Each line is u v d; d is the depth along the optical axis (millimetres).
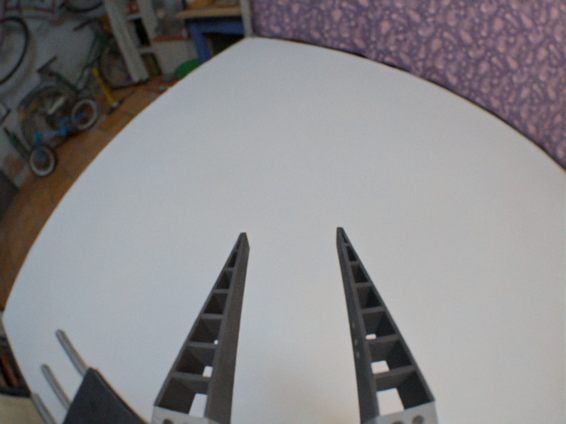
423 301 324
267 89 592
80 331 316
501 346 262
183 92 627
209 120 546
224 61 703
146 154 510
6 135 1163
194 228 409
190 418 63
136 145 531
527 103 425
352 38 653
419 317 313
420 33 499
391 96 561
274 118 530
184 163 484
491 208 389
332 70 630
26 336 291
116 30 1394
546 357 216
